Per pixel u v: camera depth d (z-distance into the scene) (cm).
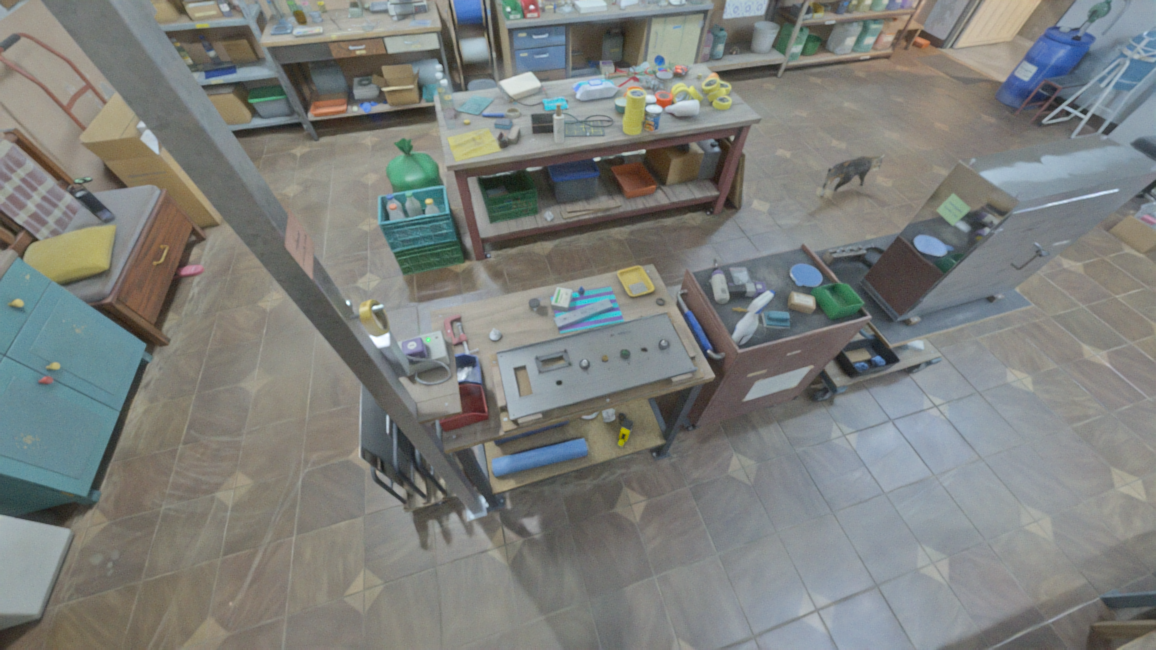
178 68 42.9
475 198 293.6
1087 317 260.9
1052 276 281.9
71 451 179.4
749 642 161.7
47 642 159.1
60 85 265.4
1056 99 422.2
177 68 42.8
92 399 193.5
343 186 332.4
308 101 394.4
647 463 202.8
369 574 173.7
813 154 368.3
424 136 378.5
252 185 52.3
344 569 174.6
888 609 168.5
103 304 208.9
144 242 238.8
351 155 358.8
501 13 347.7
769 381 177.6
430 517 187.1
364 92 374.5
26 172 220.7
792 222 312.4
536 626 163.8
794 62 461.9
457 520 186.5
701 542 182.3
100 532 181.9
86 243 210.1
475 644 160.2
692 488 196.0
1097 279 280.7
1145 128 363.3
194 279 271.0
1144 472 203.1
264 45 307.5
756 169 353.4
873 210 322.5
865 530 186.0
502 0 358.1
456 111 256.4
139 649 158.2
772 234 304.1
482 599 168.9
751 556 179.3
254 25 315.4
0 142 212.5
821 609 168.4
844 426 215.5
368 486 194.8
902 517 189.4
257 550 178.4
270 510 188.0
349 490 193.6
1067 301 268.7
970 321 174.5
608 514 188.7
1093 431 215.4
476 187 301.2
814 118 406.6
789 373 177.0
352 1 349.8
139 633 161.1
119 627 162.1
